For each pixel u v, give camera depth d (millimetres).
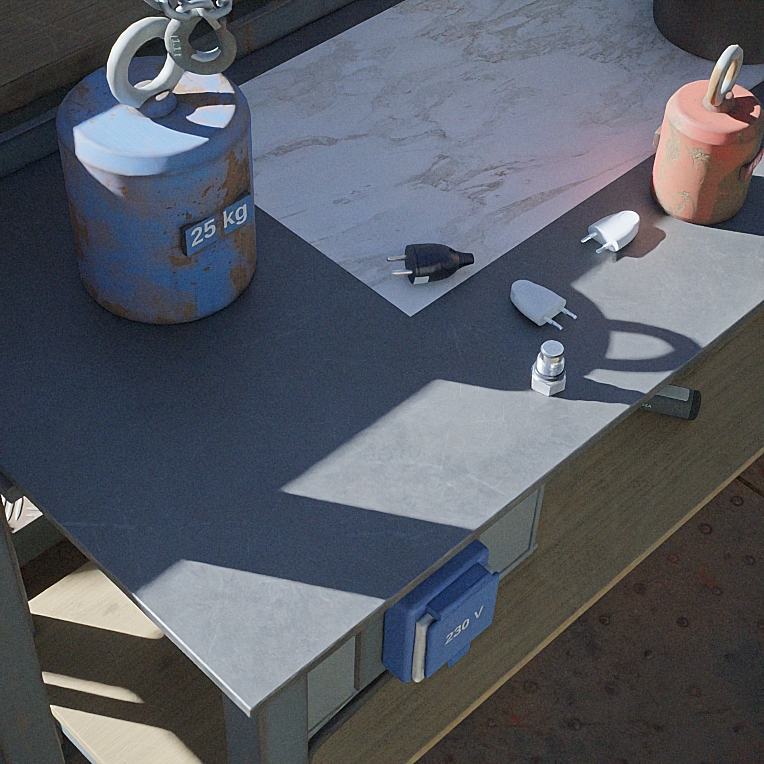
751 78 1508
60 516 1090
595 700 1933
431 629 1132
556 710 1921
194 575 1056
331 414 1169
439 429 1161
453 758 1869
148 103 1139
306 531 1087
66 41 1421
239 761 1190
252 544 1077
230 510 1098
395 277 1282
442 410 1175
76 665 1650
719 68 1251
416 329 1239
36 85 1424
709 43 1509
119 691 1628
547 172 1391
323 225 1328
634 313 1260
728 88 1290
